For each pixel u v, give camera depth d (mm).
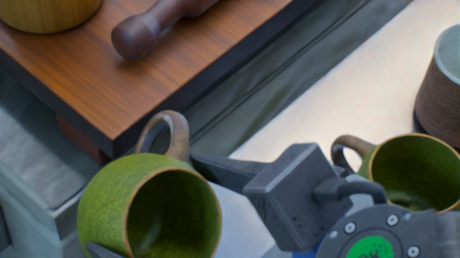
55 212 857
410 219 423
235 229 778
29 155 890
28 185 874
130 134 838
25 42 887
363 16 1127
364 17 1130
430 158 771
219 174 644
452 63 860
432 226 415
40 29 884
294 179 473
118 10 916
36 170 881
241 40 898
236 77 968
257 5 926
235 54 905
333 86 877
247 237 774
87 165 887
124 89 855
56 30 888
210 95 949
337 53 1122
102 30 899
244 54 919
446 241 408
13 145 897
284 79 1060
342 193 463
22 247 1001
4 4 873
